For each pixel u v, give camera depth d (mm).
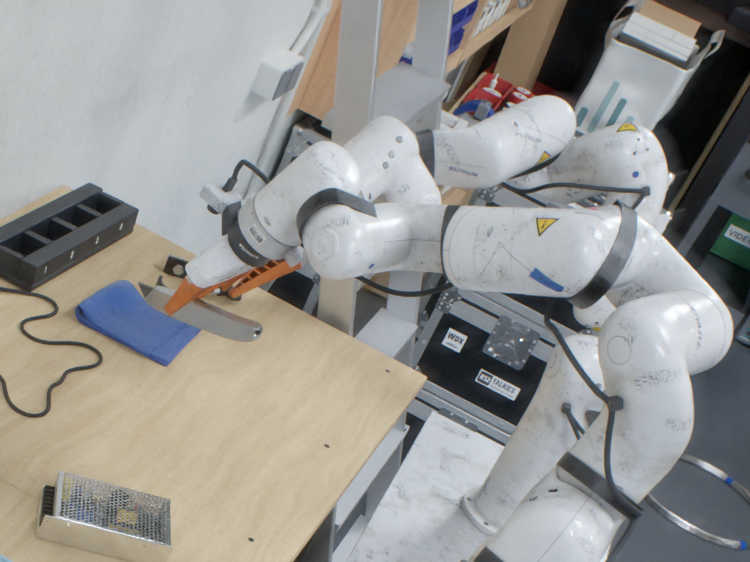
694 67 5098
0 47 2044
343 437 2157
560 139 1948
